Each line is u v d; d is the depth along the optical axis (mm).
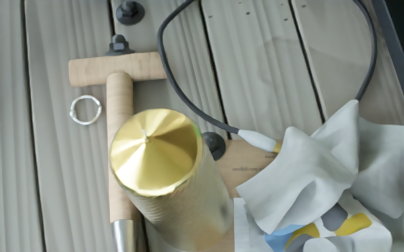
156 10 636
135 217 556
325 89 617
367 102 615
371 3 648
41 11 632
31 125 605
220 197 510
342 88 618
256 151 591
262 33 632
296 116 608
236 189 580
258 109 609
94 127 598
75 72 586
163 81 613
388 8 606
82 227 571
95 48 621
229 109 607
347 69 624
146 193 438
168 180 435
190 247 550
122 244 546
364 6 639
